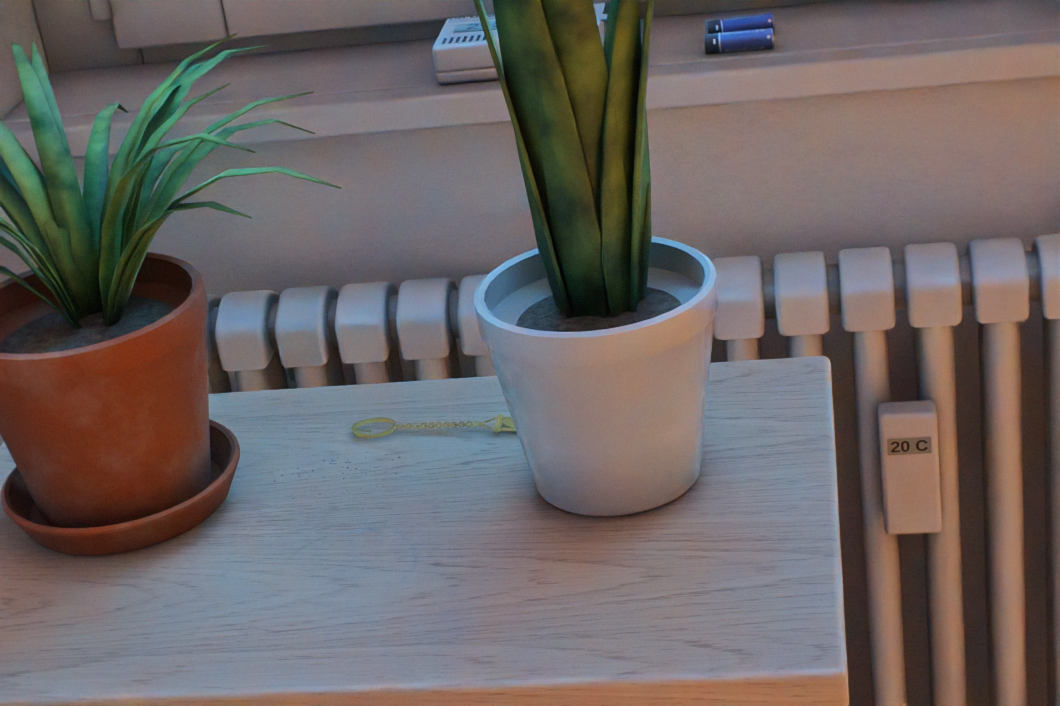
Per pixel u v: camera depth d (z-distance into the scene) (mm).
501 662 1044
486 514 1184
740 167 1453
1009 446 1412
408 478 1236
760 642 1030
